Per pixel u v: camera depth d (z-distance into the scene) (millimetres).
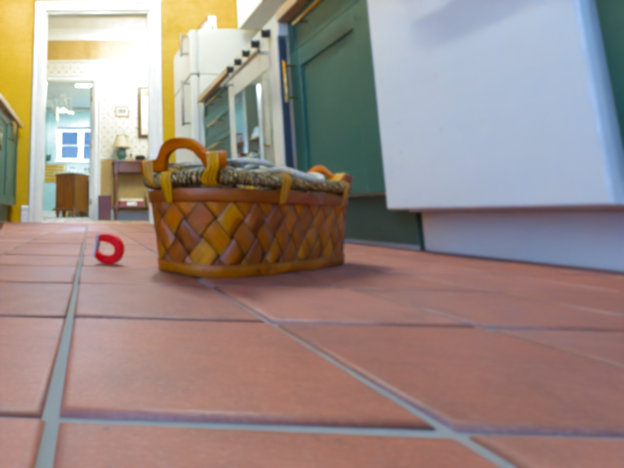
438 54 868
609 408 173
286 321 313
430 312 354
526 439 147
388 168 1009
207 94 2521
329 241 645
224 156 492
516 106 708
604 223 651
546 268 665
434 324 308
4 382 192
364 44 1120
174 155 3569
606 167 585
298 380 198
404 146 958
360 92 1134
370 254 881
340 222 673
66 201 7617
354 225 1252
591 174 601
